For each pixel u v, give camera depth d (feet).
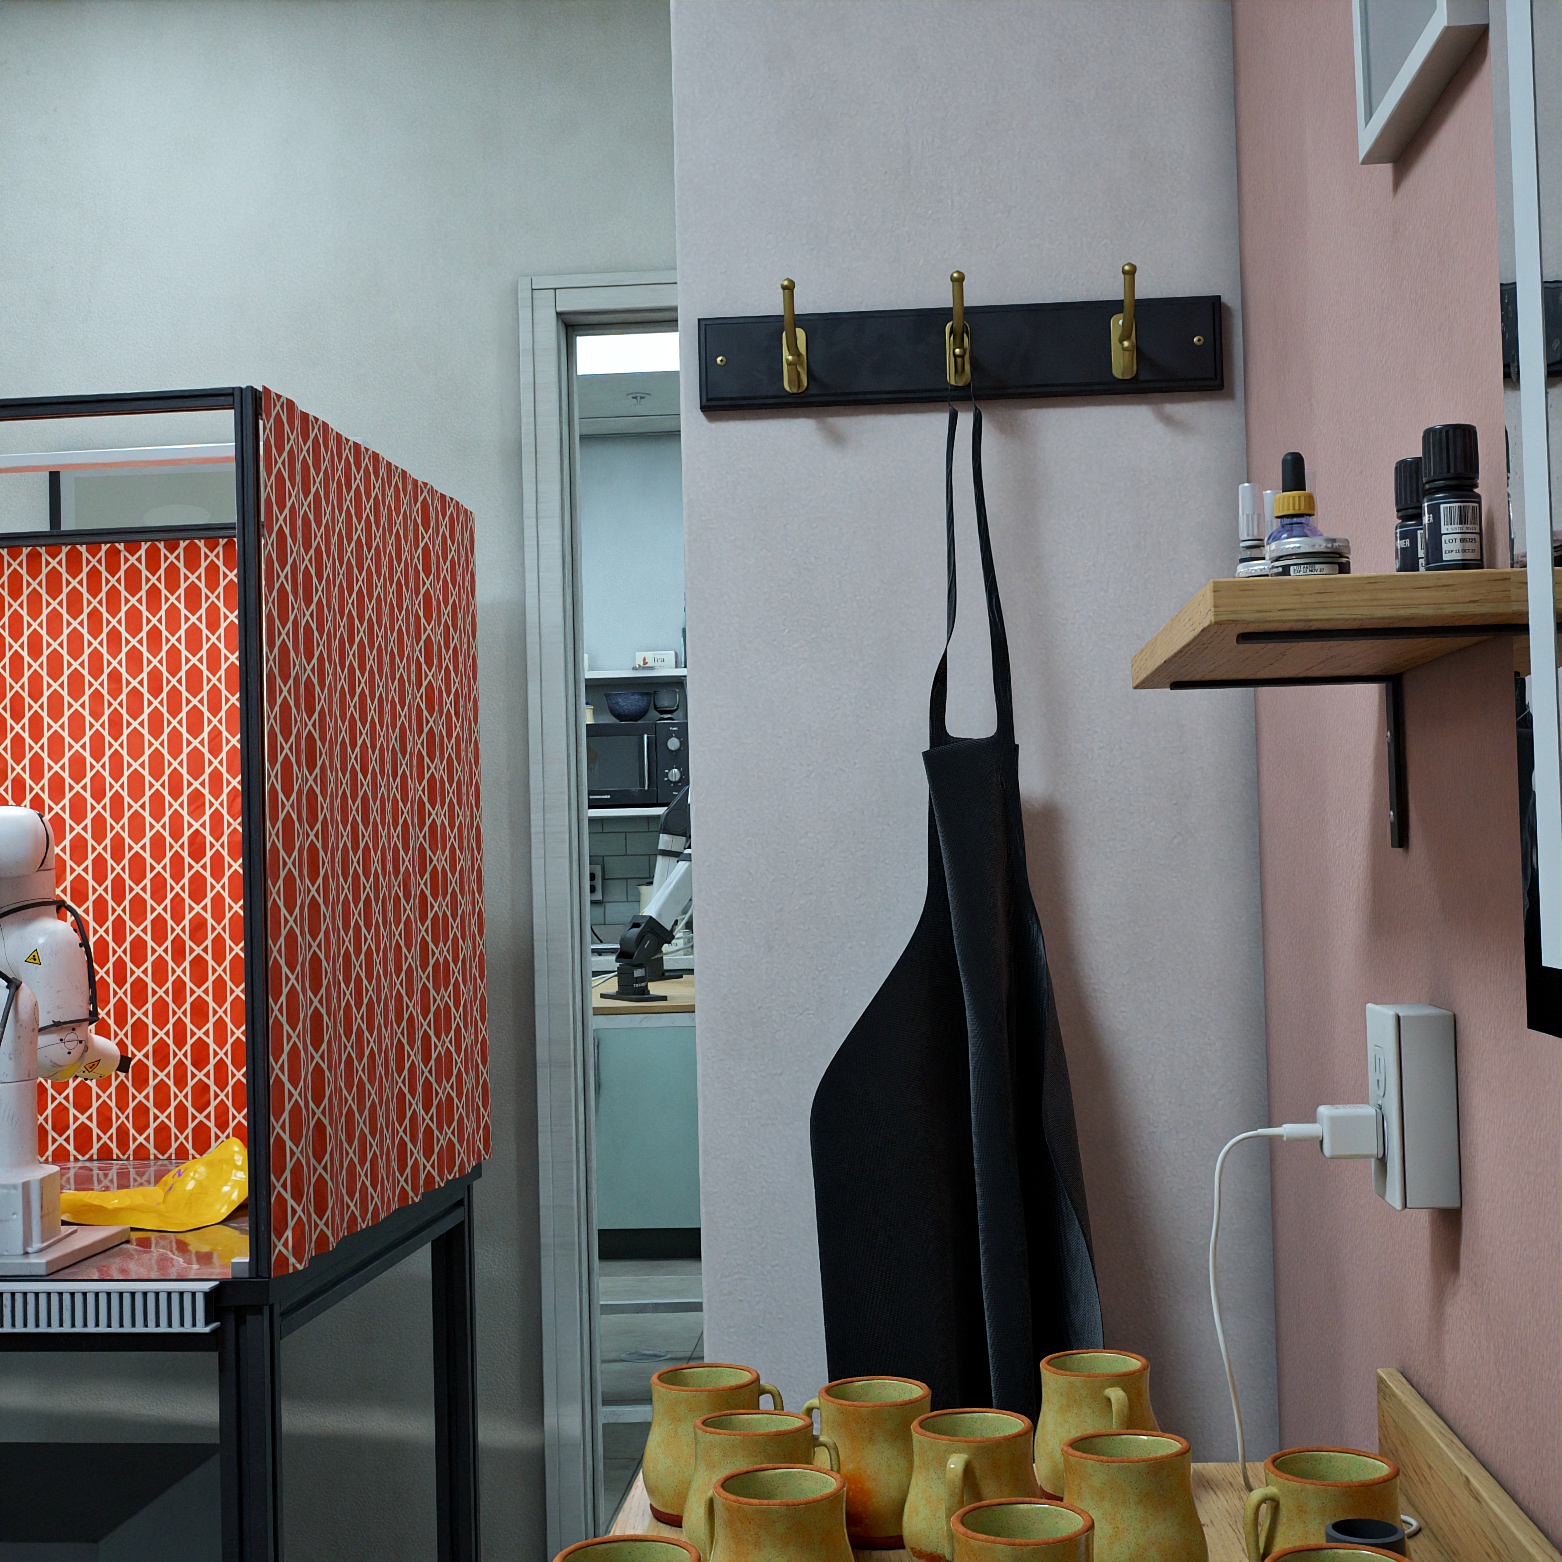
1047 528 6.377
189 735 9.871
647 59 10.517
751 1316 6.369
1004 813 6.142
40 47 10.743
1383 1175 4.065
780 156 6.469
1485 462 3.636
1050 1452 4.246
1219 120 6.377
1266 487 5.982
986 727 6.372
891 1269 5.969
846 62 6.463
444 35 10.595
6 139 10.741
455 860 9.143
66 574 9.967
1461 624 3.334
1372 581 3.229
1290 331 5.521
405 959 8.397
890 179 6.443
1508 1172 3.619
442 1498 9.405
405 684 8.505
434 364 10.548
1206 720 6.326
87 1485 8.447
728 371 6.398
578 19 10.548
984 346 6.344
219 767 9.850
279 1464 7.058
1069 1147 5.921
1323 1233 5.414
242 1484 6.978
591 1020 10.615
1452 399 3.851
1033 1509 3.376
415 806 8.674
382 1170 8.032
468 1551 9.385
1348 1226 5.075
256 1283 6.922
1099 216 6.394
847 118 6.458
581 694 10.609
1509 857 3.556
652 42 10.518
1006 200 6.416
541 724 10.404
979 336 6.346
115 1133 9.883
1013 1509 3.380
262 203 10.636
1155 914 6.319
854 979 6.377
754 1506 3.405
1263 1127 6.278
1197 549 6.343
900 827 6.381
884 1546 4.031
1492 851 3.663
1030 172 6.413
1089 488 6.371
